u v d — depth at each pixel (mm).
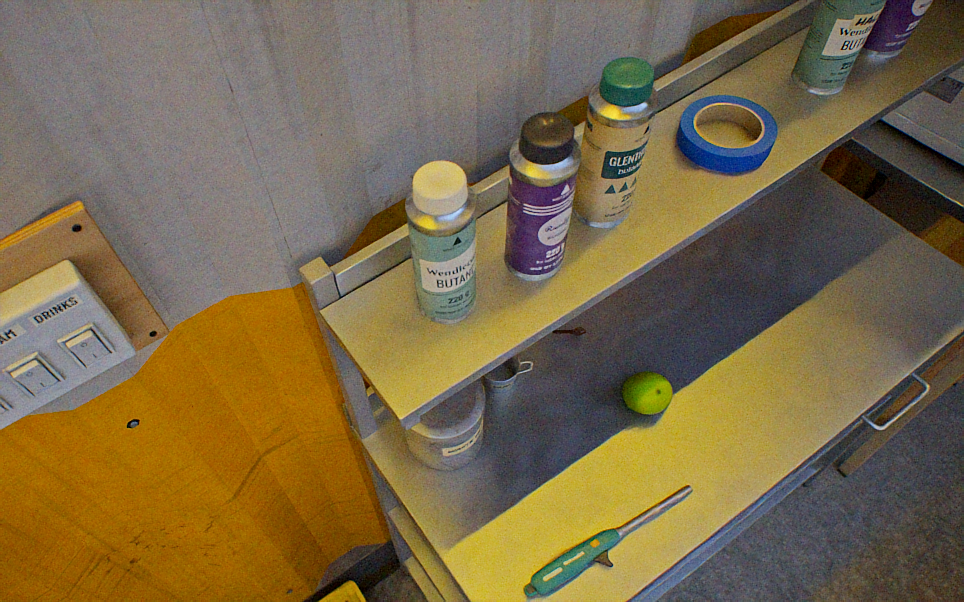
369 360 766
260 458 1164
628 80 683
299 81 655
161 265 762
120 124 625
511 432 1096
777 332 1138
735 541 1772
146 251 738
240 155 674
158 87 606
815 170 1315
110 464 914
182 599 1378
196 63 589
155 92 609
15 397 659
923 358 1081
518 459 1070
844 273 1184
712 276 1212
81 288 615
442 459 1034
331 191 781
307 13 630
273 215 750
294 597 1617
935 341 1094
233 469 1095
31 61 548
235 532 1222
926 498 1767
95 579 1108
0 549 901
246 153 675
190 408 928
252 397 1031
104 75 587
